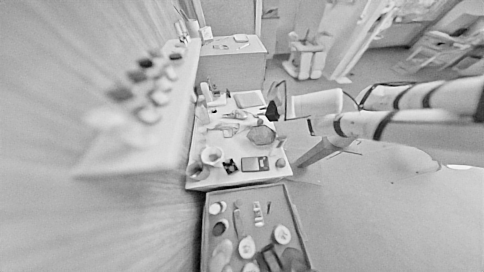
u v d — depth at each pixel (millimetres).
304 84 2447
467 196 1206
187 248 454
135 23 356
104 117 143
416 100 325
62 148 174
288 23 2844
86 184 194
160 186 360
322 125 480
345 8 1986
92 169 182
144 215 292
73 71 199
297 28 2260
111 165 186
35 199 146
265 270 408
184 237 445
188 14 941
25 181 141
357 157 1473
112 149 203
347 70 2316
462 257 951
